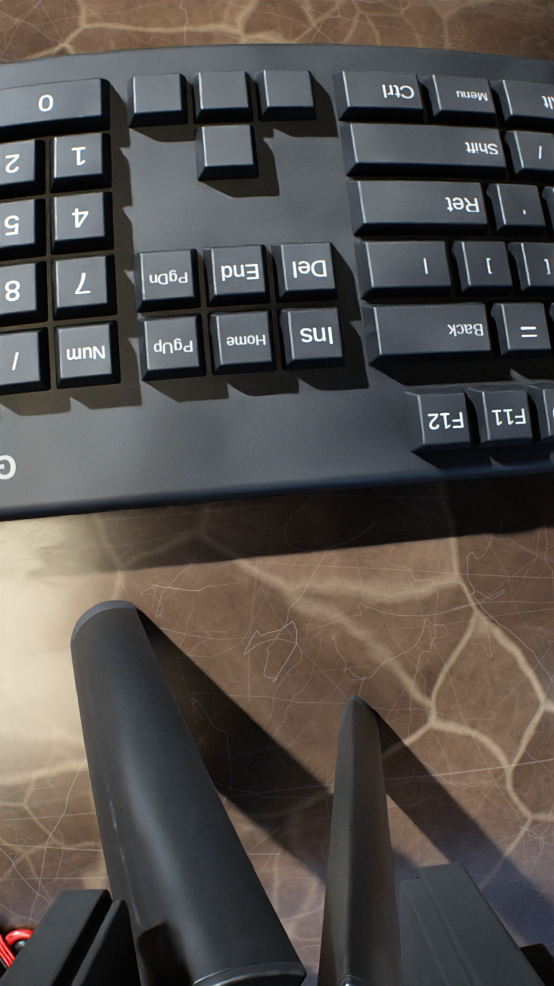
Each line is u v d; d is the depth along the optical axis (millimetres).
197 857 107
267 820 243
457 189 234
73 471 222
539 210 238
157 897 101
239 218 230
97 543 238
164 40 244
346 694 248
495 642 255
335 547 248
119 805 129
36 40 238
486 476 243
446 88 235
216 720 242
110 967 77
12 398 220
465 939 68
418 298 238
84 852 234
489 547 256
